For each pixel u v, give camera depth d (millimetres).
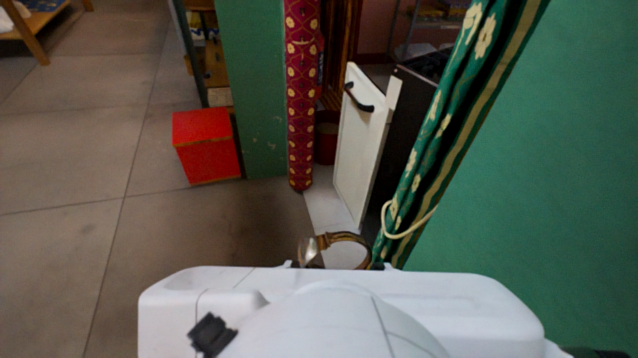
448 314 128
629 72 141
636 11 135
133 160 1655
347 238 206
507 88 206
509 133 210
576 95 164
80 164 1595
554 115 178
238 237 1356
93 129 1812
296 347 60
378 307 82
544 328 207
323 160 1722
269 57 1168
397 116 860
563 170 178
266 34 1103
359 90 1023
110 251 1257
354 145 1147
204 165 1474
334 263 1304
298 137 1279
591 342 177
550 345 129
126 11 3314
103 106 1991
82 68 2328
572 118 168
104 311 1084
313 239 214
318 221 1461
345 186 1342
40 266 1182
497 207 231
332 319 70
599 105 154
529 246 208
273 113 1358
